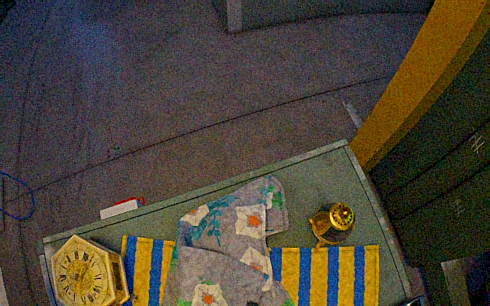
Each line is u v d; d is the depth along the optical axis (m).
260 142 1.518
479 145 0.601
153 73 1.728
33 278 1.167
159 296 0.380
